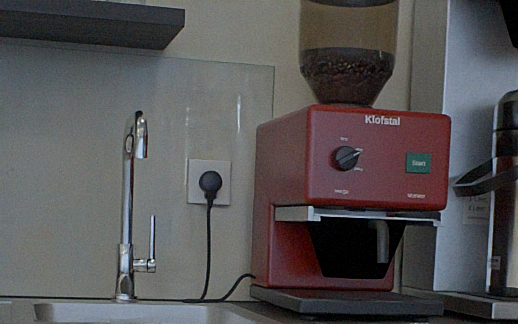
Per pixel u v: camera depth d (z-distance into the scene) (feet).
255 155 6.382
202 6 6.355
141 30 5.685
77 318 5.799
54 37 6.013
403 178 5.409
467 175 6.075
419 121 5.403
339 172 5.316
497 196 5.810
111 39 6.002
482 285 6.314
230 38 6.417
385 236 5.289
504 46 6.208
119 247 5.923
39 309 5.697
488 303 5.514
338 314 5.398
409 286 6.618
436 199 5.468
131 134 5.805
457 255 6.254
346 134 5.307
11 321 4.603
